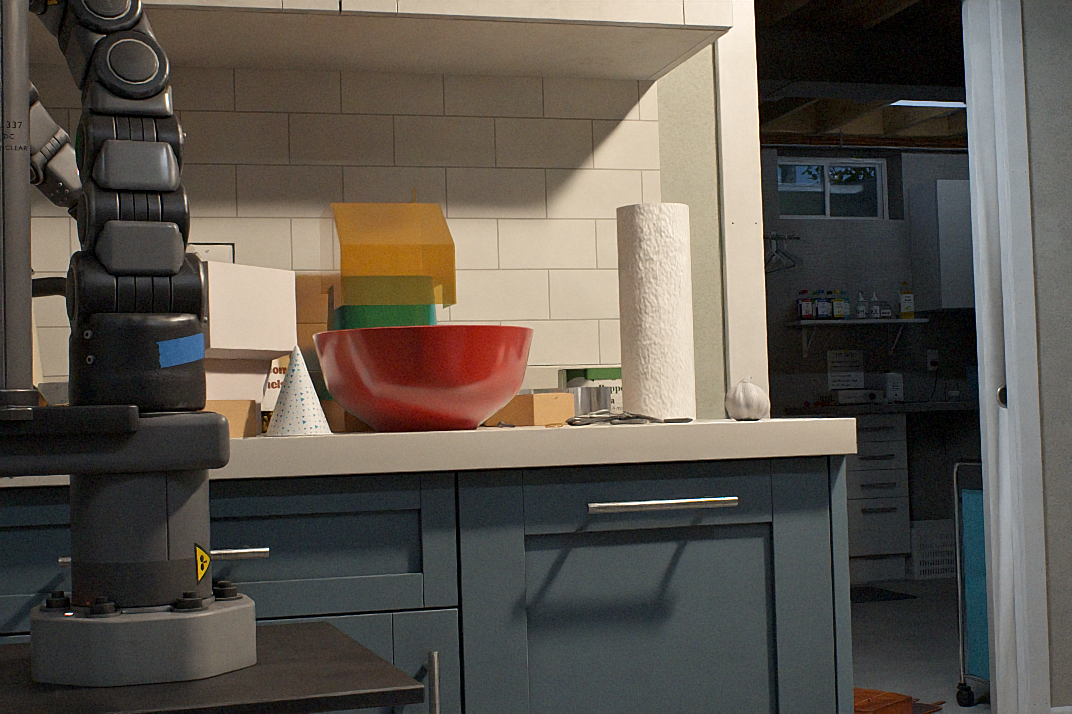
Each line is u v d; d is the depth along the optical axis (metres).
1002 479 3.951
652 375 1.855
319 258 2.092
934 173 8.208
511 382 1.595
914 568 7.475
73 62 1.107
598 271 2.199
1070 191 4.001
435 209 1.897
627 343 1.877
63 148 1.388
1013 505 3.936
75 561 1.040
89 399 1.031
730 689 1.611
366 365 1.543
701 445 1.577
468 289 2.147
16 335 0.991
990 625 3.944
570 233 2.191
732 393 1.633
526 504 1.553
